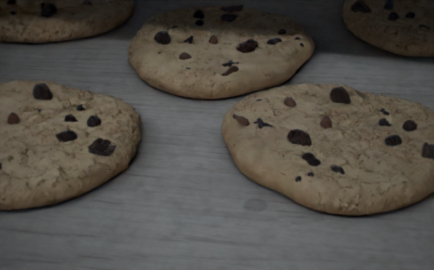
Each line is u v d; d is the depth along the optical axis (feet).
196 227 0.997
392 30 1.406
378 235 0.985
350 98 1.202
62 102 1.184
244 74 1.270
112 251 0.957
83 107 1.183
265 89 1.302
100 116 1.147
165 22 1.436
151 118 1.222
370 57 1.404
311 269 0.931
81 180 1.033
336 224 1.003
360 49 1.431
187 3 1.607
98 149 1.062
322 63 1.383
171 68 1.276
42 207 1.030
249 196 1.053
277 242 0.973
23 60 1.389
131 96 1.280
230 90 1.257
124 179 1.085
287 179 1.032
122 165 1.085
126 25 1.515
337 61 1.390
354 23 1.459
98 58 1.395
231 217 1.015
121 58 1.396
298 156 1.060
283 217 1.015
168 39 1.355
